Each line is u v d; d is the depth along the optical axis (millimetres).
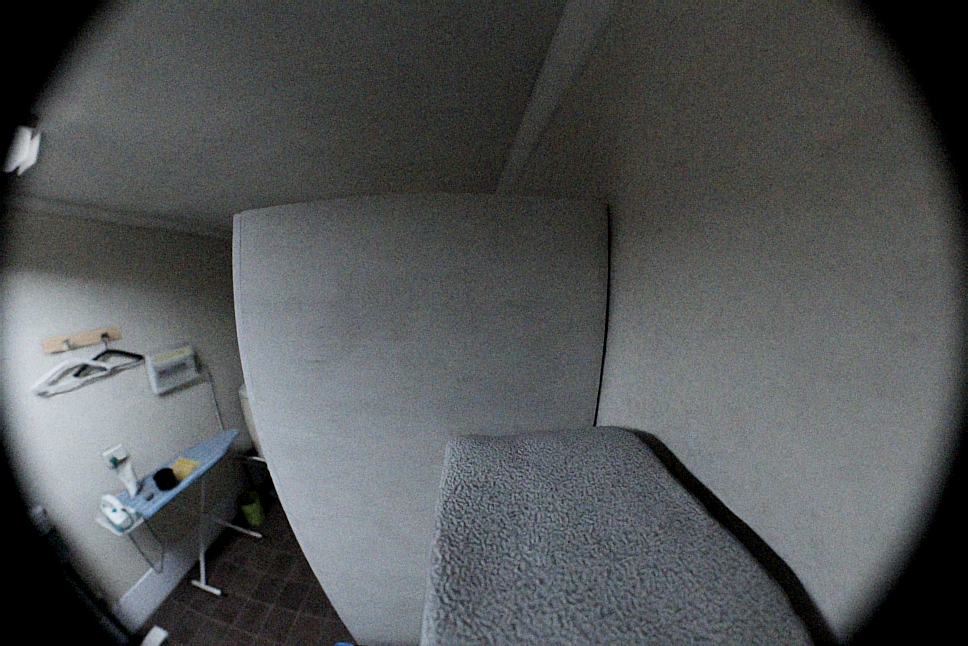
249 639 604
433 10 277
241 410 1734
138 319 894
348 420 345
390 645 440
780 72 83
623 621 73
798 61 69
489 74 441
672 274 225
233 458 1535
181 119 365
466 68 422
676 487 154
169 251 1095
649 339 262
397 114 577
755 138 116
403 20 291
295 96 431
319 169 851
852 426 65
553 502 164
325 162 802
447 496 172
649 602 81
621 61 246
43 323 383
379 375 340
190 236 1253
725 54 115
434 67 415
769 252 122
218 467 1359
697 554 98
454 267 331
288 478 351
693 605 71
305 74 373
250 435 1614
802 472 86
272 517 1498
